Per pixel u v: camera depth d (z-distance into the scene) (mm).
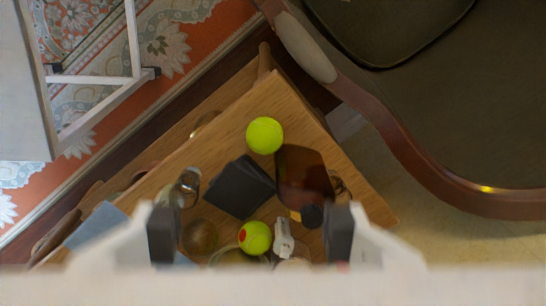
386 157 1008
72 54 1291
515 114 660
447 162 657
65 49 1282
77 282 89
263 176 674
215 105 1184
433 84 848
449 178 611
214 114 1147
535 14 762
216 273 95
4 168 1455
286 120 650
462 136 686
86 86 1342
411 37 939
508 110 675
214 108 1188
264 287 91
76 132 740
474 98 743
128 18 1070
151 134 1443
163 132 1443
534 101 655
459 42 906
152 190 691
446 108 762
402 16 903
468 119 711
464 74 813
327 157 687
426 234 723
